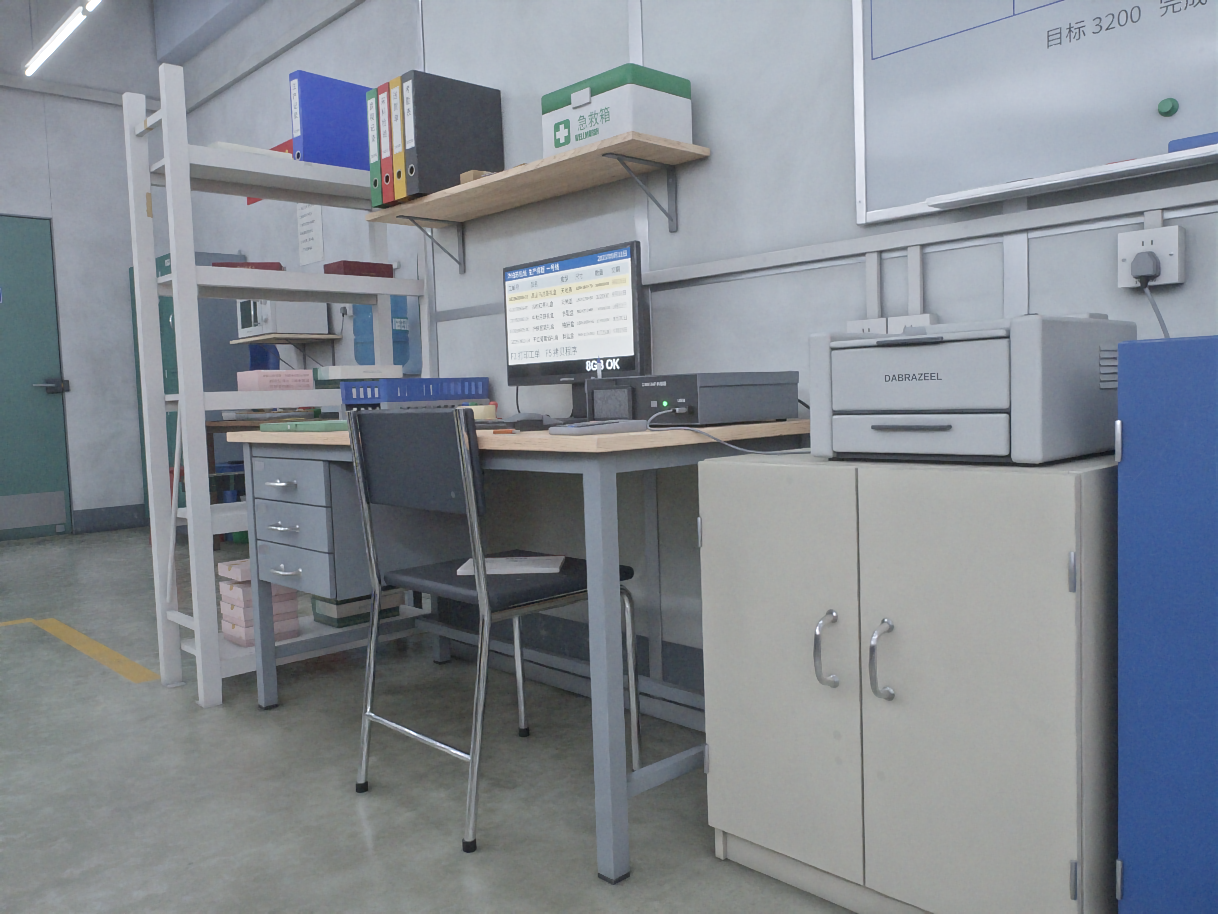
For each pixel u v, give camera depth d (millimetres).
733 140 2127
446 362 2997
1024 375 1261
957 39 1728
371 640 2036
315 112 2986
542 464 1677
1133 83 1526
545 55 2561
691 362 2262
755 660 1571
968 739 1311
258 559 2566
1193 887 1157
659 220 2305
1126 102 1535
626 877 1627
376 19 4956
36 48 5532
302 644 2675
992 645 1277
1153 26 1500
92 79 6494
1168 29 1485
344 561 2305
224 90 6365
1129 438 1174
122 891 1645
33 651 3329
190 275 2579
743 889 1579
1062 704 1215
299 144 2965
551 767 2126
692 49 2194
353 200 3235
